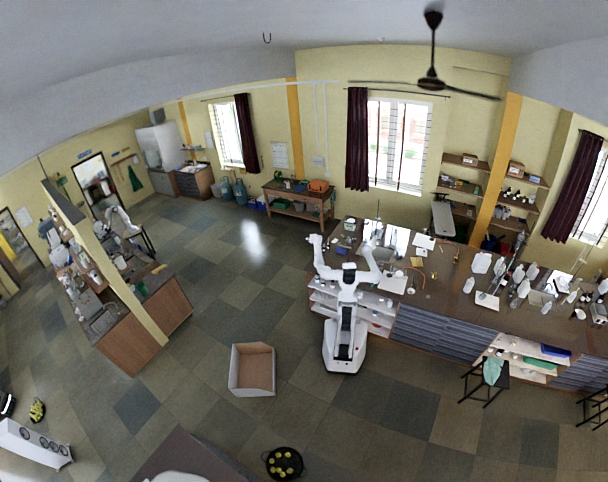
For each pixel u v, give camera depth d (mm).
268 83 4392
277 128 4935
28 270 4705
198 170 6374
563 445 1390
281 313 3598
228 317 3573
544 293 2310
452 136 3814
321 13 1376
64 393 2261
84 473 1456
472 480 1512
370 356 2938
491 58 2400
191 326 3441
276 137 5081
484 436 1859
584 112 804
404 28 1789
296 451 2048
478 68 2587
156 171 6955
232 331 3368
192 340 3240
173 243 5230
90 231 1983
